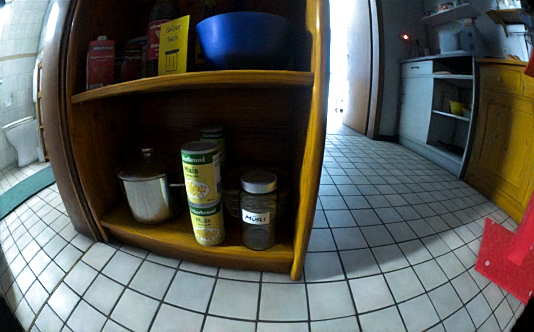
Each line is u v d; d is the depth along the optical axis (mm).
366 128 1975
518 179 309
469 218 472
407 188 807
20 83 619
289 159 586
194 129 570
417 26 1379
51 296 124
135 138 571
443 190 745
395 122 1759
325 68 242
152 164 410
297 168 419
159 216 415
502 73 372
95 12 258
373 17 1494
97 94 270
